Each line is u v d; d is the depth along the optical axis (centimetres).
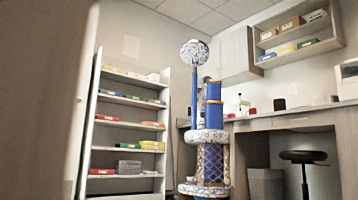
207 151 194.1
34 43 48.2
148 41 312.8
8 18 46.0
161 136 284.5
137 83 281.3
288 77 272.5
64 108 49.7
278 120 205.9
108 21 281.6
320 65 246.4
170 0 305.7
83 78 238.0
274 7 304.8
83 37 54.9
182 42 350.6
